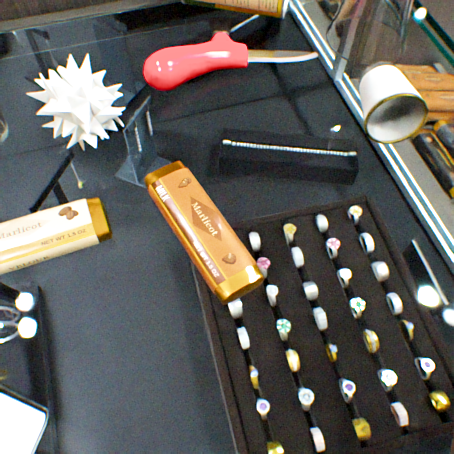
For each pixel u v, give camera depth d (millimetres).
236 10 457
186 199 336
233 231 328
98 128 361
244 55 419
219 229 325
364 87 388
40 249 315
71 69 355
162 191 340
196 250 317
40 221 324
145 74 395
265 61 428
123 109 382
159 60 389
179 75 397
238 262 312
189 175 349
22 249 313
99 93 348
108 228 327
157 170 351
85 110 345
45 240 317
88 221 325
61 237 319
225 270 309
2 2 460
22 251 313
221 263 311
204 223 327
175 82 398
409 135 385
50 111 339
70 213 328
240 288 305
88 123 347
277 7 436
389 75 375
